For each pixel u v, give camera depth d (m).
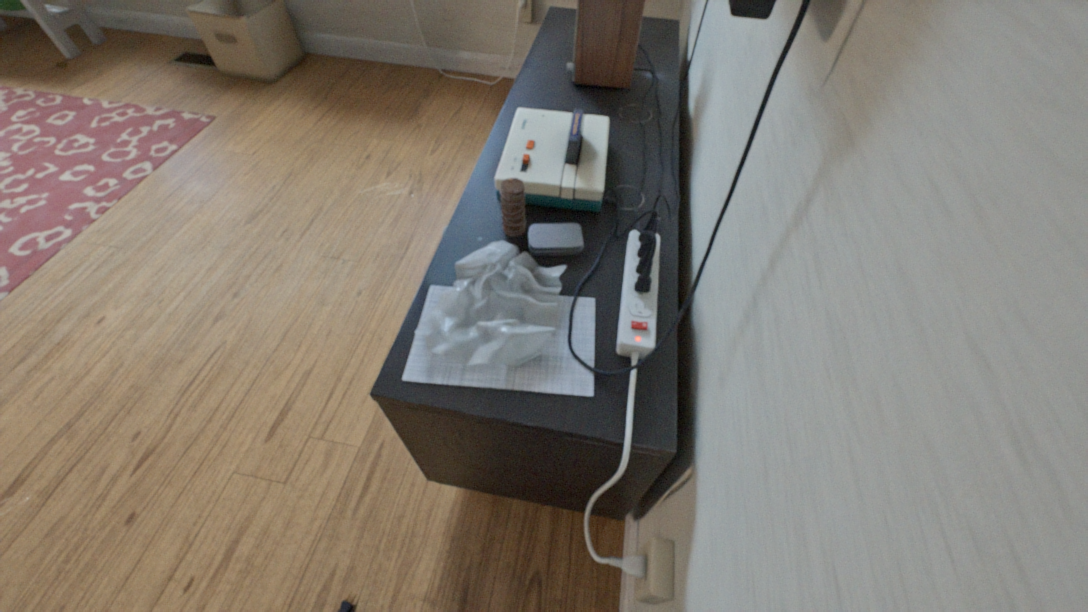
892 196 0.284
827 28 0.419
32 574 0.903
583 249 0.787
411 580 0.918
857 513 0.268
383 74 2.180
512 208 0.747
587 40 1.044
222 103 1.976
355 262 1.438
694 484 0.592
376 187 1.666
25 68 2.101
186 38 2.340
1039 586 0.164
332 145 1.815
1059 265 0.176
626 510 0.837
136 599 0.884
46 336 1.236
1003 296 0.197
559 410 0.603
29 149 1.726
